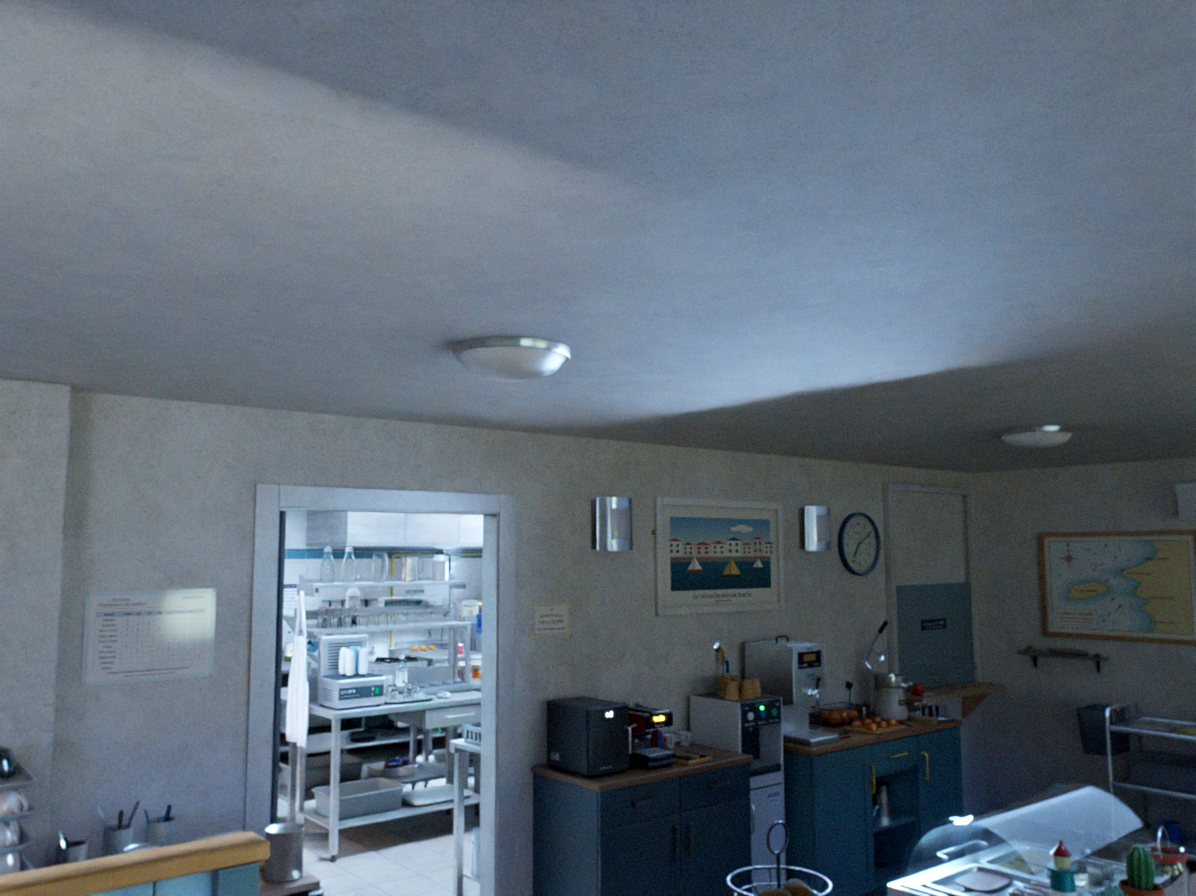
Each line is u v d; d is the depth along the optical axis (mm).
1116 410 4041
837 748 5146
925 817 5590
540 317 2428
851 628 6165
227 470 3815
